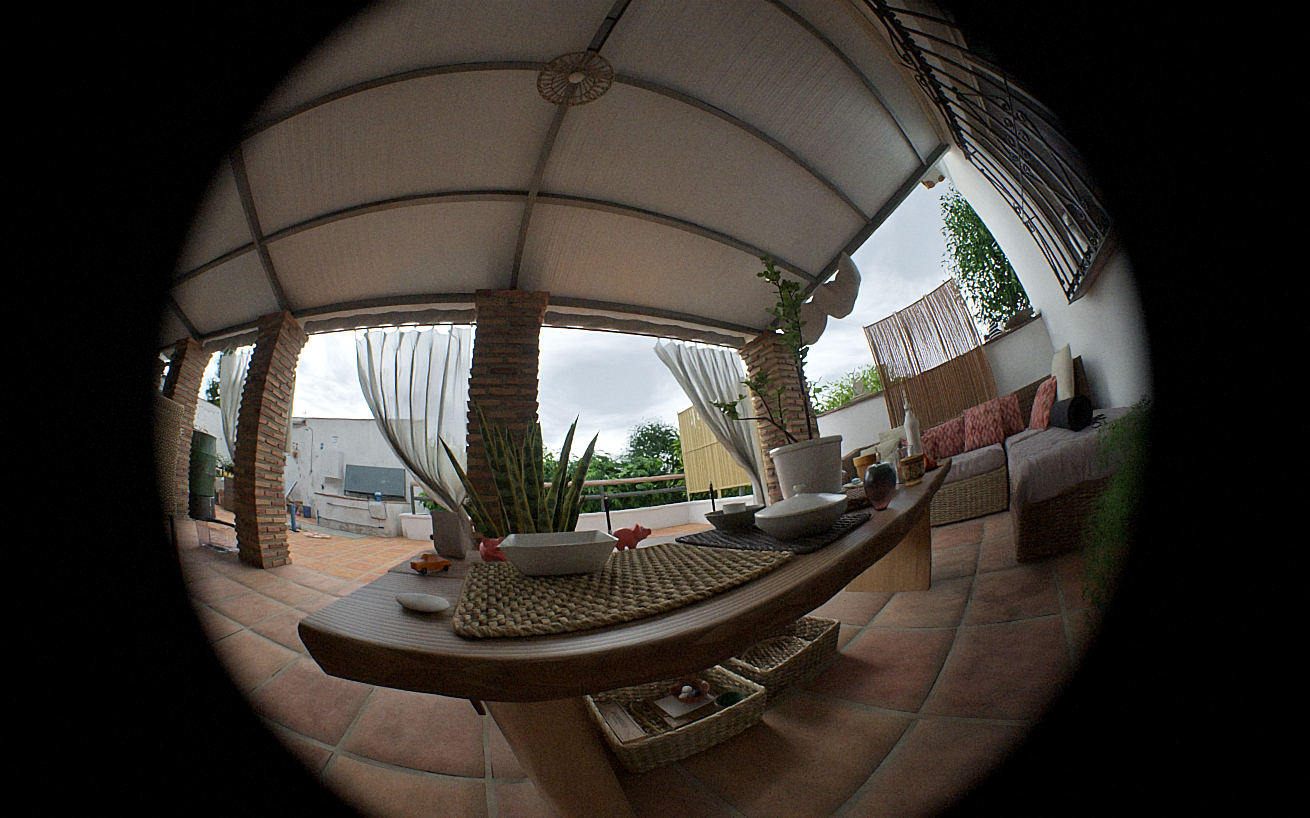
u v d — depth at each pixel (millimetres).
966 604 416
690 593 311
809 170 1358
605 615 267
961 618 373
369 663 88
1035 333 788
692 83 840
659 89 853
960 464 1202
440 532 574
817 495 501
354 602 157
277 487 786
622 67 710
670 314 2651
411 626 167
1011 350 1108
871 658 495
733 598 294
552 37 428
